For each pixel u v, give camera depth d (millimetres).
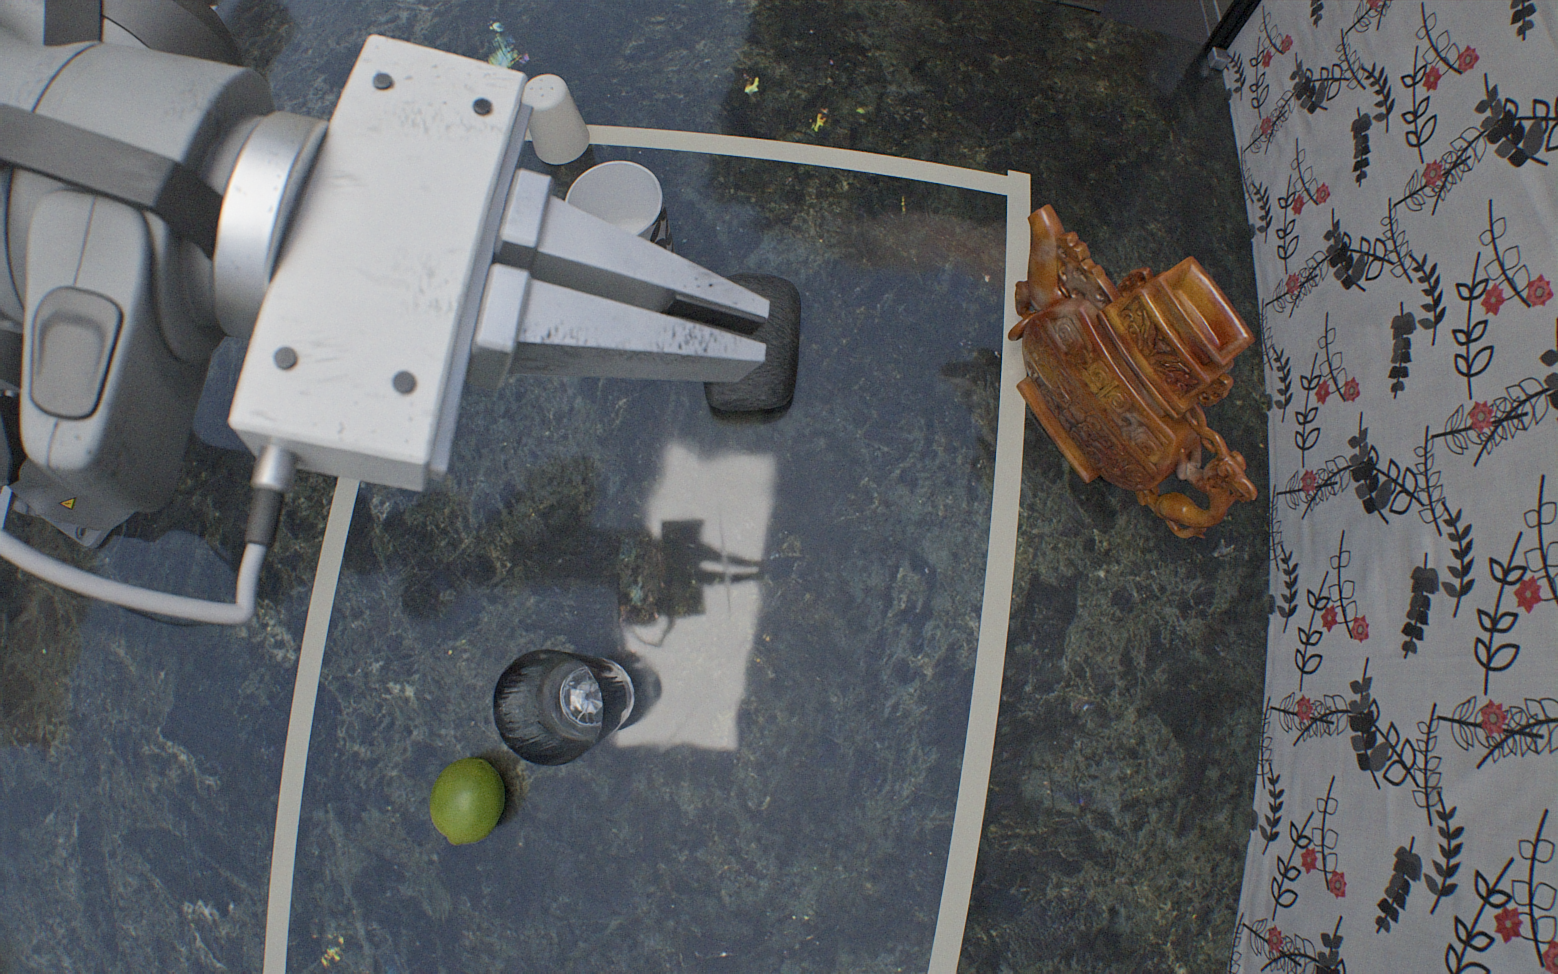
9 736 543
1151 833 537
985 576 588
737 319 242
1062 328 513
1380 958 350
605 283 228
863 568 590
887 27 722
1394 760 393
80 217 131
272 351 166
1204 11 859
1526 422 323
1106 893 526
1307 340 564
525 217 205
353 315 177
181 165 141
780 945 521
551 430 617
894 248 656
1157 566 589
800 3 730
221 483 607
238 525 597
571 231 216
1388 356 457
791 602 584
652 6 730
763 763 555
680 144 683
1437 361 404
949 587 587
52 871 513
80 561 588
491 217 212
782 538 596
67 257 132
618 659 574
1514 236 333
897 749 557
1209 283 401
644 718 563
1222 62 706
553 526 598
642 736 560
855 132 687
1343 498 498
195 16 219
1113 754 553
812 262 653
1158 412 473
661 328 224
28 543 591
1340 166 516
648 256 227
